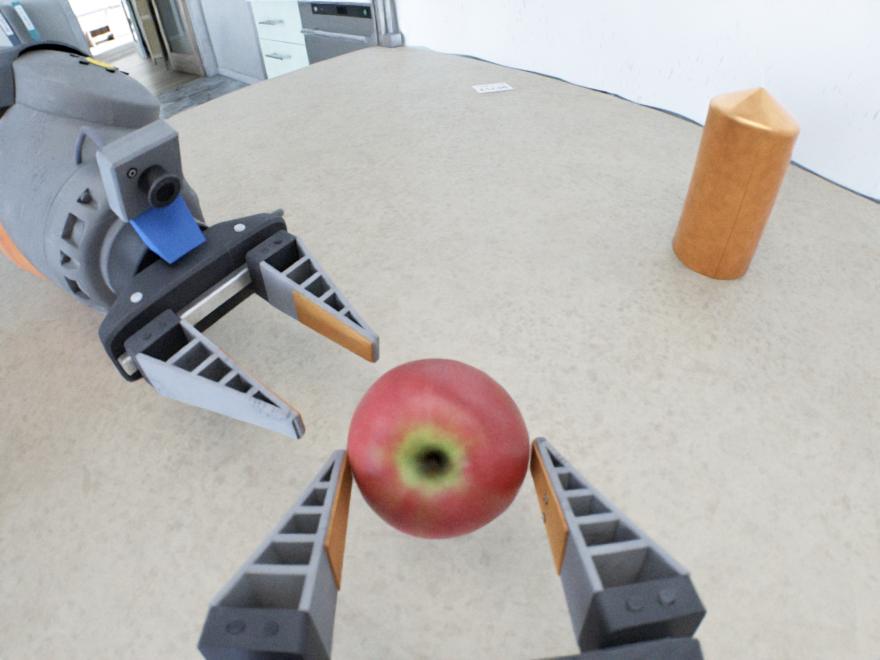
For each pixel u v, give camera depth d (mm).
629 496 235
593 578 111
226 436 278
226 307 247
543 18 661
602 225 406
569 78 687
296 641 98
